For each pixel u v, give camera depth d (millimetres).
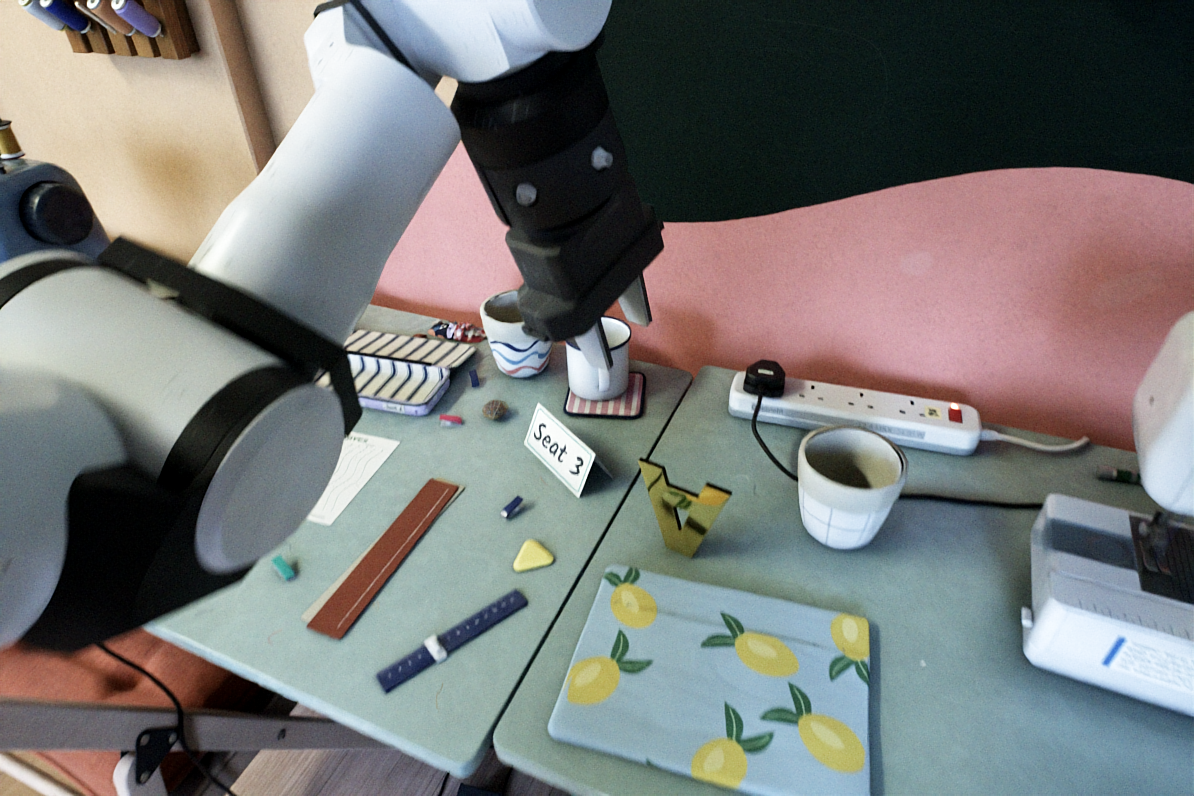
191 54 1090
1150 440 527
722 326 1026
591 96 391
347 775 1332
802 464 704
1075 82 710
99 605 229
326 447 296
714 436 894
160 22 1025
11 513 202
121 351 256
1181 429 500
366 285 330
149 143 1236
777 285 957
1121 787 545
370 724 609
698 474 840
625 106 910
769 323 992
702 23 821
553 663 648
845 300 930
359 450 898
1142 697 594
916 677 624
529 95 377
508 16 332
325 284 310
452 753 586
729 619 665
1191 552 608
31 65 1252
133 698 845
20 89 1299
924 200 826
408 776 1326
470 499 821
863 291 913
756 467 846
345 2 349
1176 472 515
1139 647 561
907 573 714
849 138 823
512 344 959
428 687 634
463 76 381
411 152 328
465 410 957
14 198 896
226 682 887
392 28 377
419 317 1162
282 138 1173
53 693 859
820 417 879
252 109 1133
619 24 859
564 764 575
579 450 819
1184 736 574
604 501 811
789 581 711
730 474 838
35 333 257
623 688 614
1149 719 586
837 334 960
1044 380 881
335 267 311
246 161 1165
